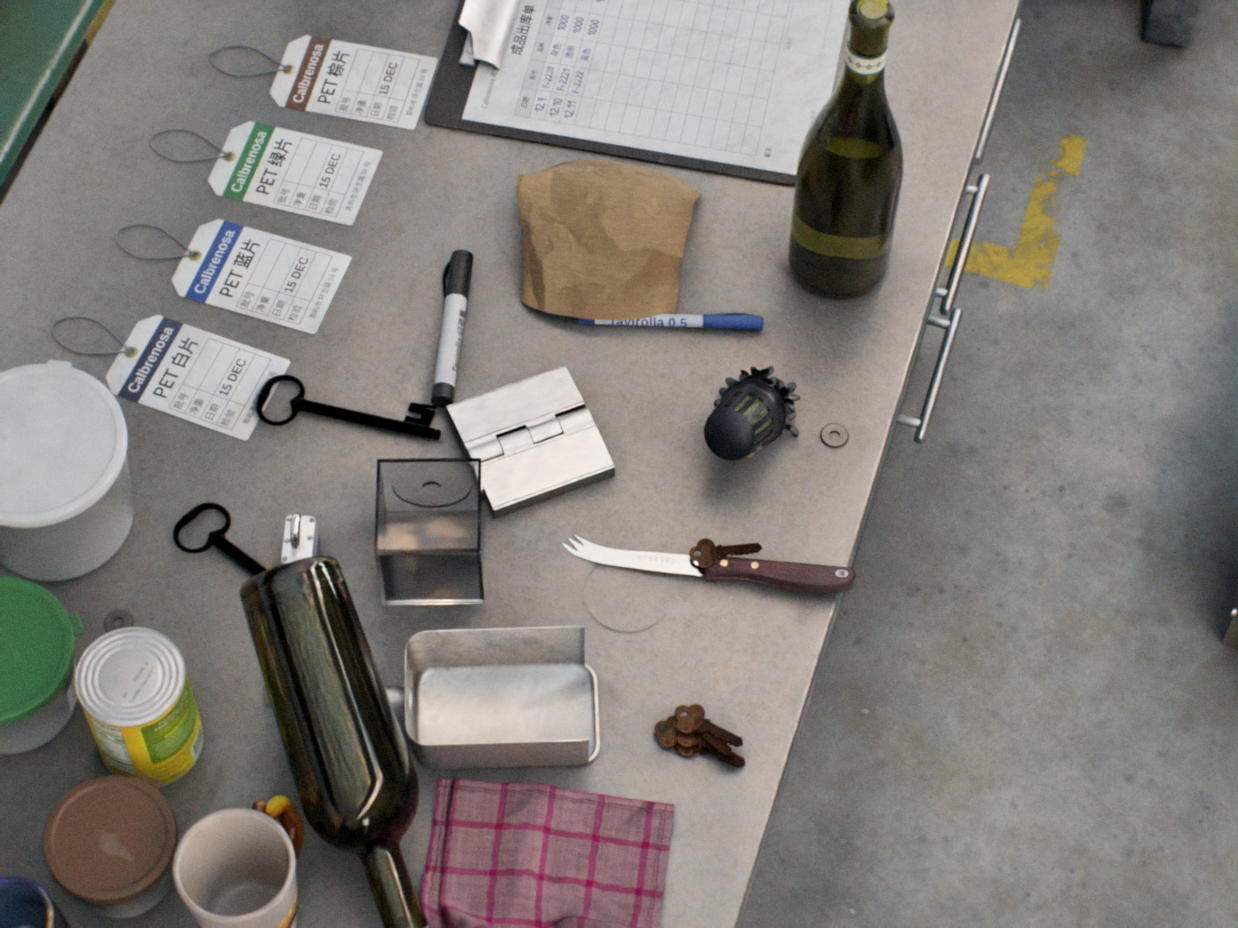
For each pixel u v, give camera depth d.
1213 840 2.713
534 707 1.849
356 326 2.023
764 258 2.061
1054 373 3.026
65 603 1.892
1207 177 3.183
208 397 1.987
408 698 1.808
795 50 2.171
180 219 2.077
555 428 1.955
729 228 2.076
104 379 1.996
